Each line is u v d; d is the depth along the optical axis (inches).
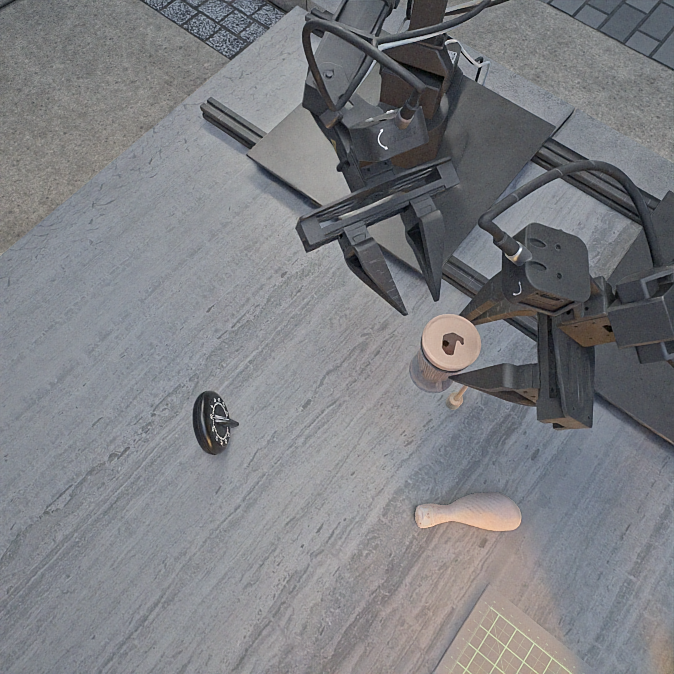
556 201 36.12
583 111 75.29
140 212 35.64
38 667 25.92
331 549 27.95
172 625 26.62
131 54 78.96
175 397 30.95
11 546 27.94
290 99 39.35
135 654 26.15
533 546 28.05
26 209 68.81
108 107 75.18
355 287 33.64
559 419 14.74
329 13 42.87
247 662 26.04
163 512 28.60
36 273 33.91
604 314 13.90
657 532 28.34
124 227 35.20
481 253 34.59
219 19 81.53
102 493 28.95
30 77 77.19
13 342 32.17
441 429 30.32
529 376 15.64
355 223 18.37
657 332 13.35
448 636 26.49
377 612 26.87
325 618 26.76
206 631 26.53
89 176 70.77
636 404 29.44
